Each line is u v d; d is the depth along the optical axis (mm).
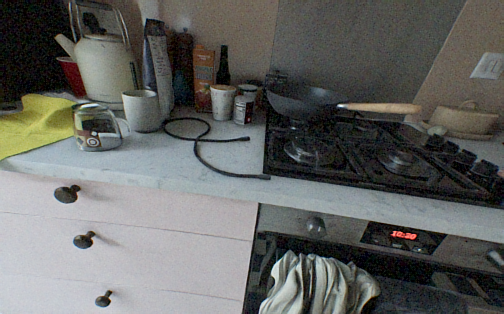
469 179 516
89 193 491
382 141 655
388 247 475
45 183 487
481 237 416
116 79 689
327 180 464
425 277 505
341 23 816
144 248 566
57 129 556
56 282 665
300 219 466
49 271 642
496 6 765
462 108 834
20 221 551
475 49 822
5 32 686
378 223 448
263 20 829
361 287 457
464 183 515
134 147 521
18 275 661
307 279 451
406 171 533
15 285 687
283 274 448
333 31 829
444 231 418
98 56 648
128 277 630
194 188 430
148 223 522
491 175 543
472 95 892
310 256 499
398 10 788
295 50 868
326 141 659
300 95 868
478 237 416
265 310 514
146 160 475
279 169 483
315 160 533
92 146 478
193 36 878
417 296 450
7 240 589
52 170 439
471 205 457
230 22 843
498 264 435
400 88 902
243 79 935
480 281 492
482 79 864
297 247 507
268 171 471
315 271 452
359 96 928
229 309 662
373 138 720
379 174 512
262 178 446
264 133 687
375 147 556
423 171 547
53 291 689
